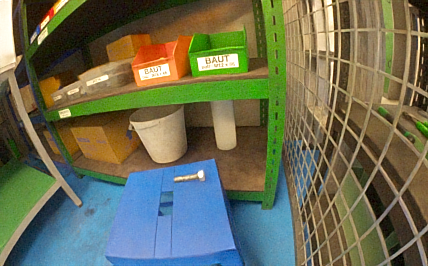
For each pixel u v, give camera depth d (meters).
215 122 0.732
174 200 0.340
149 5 0.680
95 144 0.763
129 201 0.345
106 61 0.944
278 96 0.363
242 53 0.357
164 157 0.736
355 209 0.296
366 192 0.384
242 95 0.385
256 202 0.629
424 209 0.057
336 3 0.157
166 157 0.738
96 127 0.685
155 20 0.758
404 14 0.688
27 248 0.339
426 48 0.139
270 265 0.391
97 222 0.584
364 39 0.247
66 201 0.692
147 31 0.798
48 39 0.496
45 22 0.374
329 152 0.381
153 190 0.373
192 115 1.029
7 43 0.229
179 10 0.711
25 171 0.613
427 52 0.140
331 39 0.619
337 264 0.252
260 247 0.455
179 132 0.725
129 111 0.856
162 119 0.627
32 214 0.367
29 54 0.447
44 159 0.491
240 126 0.977
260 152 0.731
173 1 0.675
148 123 0.616
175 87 0.410
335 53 0.258
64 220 0.569
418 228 0.054
